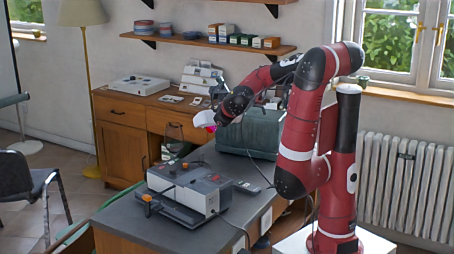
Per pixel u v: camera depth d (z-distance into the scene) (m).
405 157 2.738
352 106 1.510
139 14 3.588
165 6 3.440
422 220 2.817
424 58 2.728
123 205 1.750
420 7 2.691
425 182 2.725
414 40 2.776
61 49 4.168
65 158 4.304
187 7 3.344
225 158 2.119
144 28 3.384
